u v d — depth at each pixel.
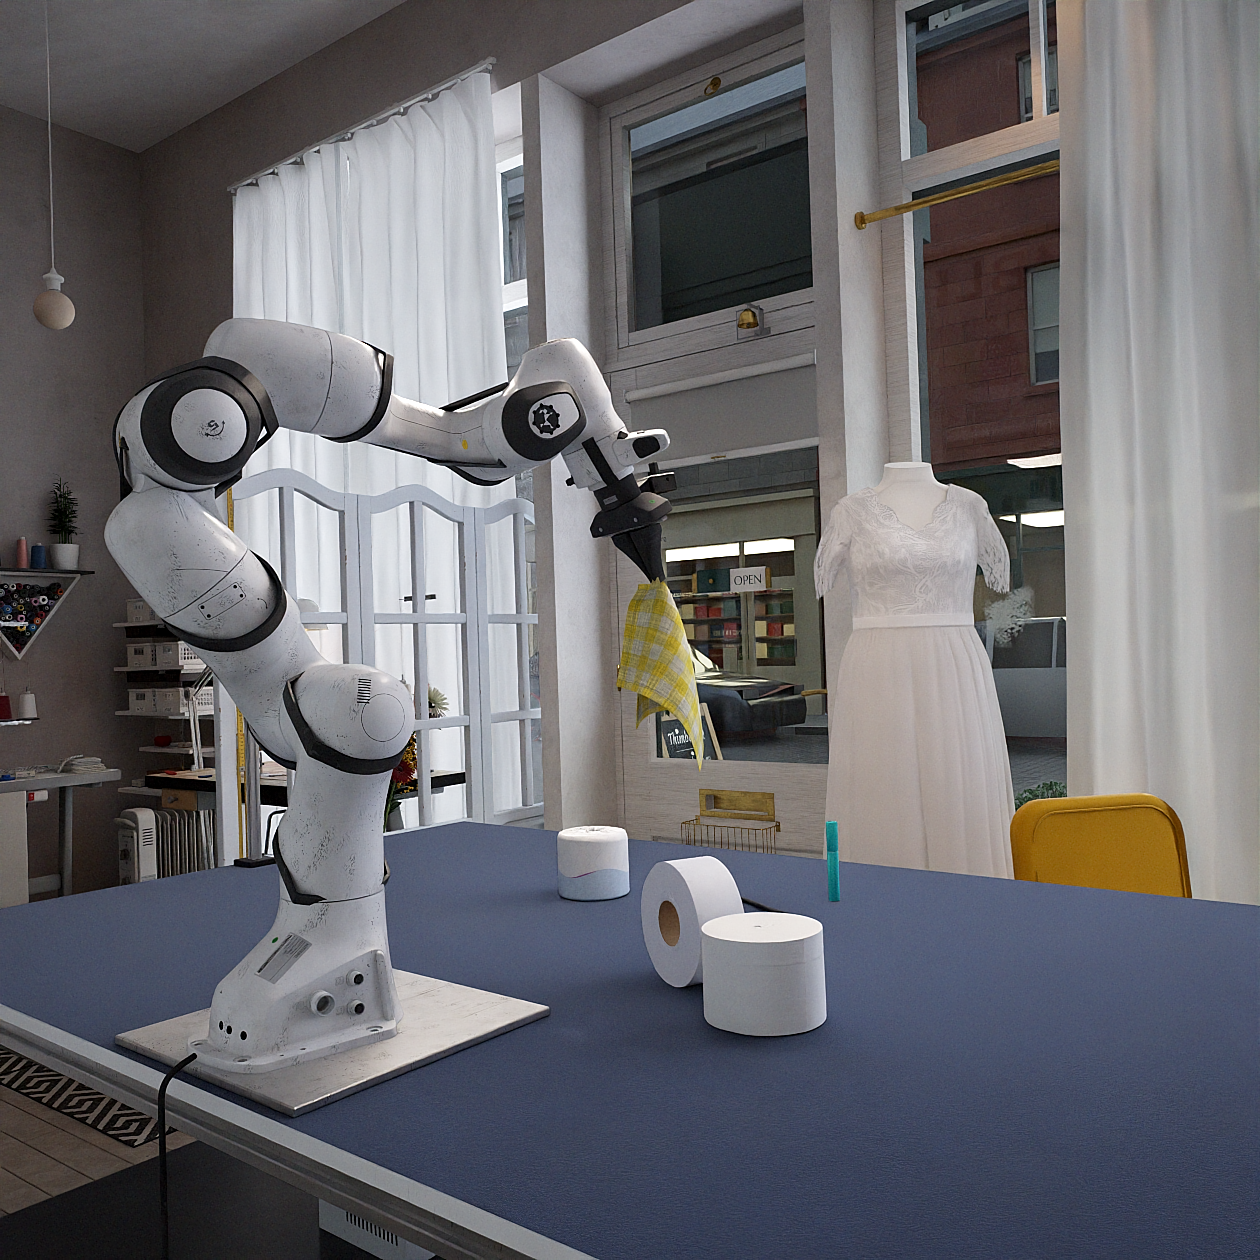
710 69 3.577
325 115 4.287
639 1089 1.008
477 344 3.789
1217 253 2.390
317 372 1.120
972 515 2.590
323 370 1.123
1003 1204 0.782
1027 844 2.285
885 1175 0.830
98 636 4.889
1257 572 2.381
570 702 3.635
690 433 3.592
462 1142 0.911
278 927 1.161
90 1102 2.890
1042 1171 0.829
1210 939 1.437
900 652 2.534
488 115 3.690
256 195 4.523
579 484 1.374
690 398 3.591
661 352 3.681
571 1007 1.248
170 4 3.975
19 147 4.691
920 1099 0.966
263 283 4.416
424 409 1.327
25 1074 3.106
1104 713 2.518
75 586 4.815
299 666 1.194
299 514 4.313
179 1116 1.091
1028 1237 0.738
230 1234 1.761
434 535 3.841
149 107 4.702
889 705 2.525
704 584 3.597
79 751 4.804
